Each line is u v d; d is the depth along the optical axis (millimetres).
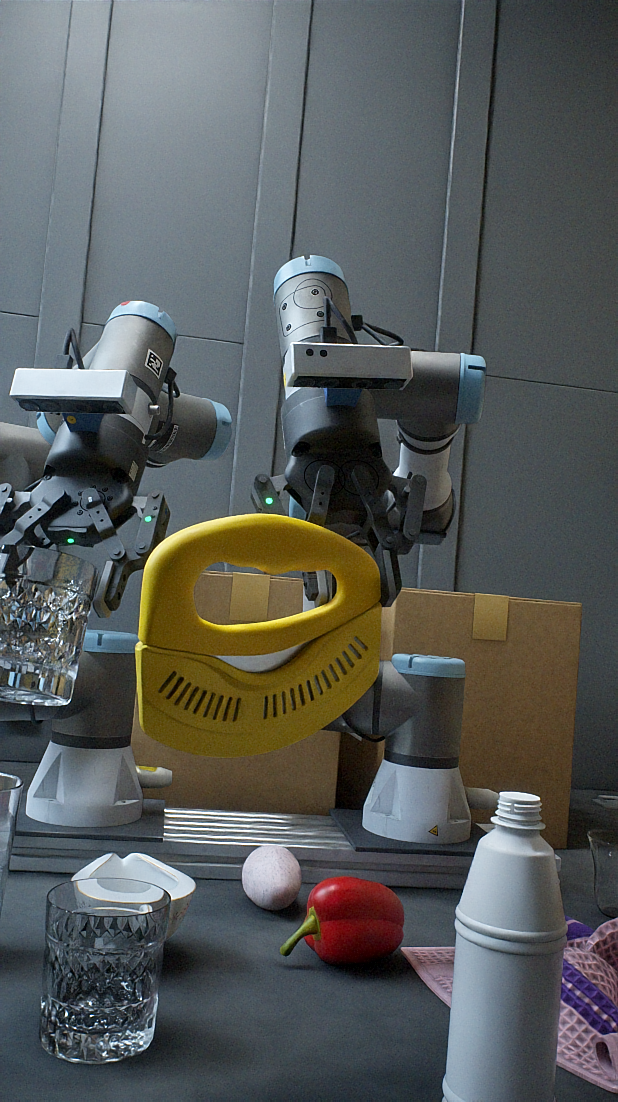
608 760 1789
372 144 1753
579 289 1818
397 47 1770
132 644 1079
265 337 1689
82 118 1645
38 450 1051
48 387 715
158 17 1689
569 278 1815
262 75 1720
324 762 1234
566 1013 705
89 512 723
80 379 713
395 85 1766
